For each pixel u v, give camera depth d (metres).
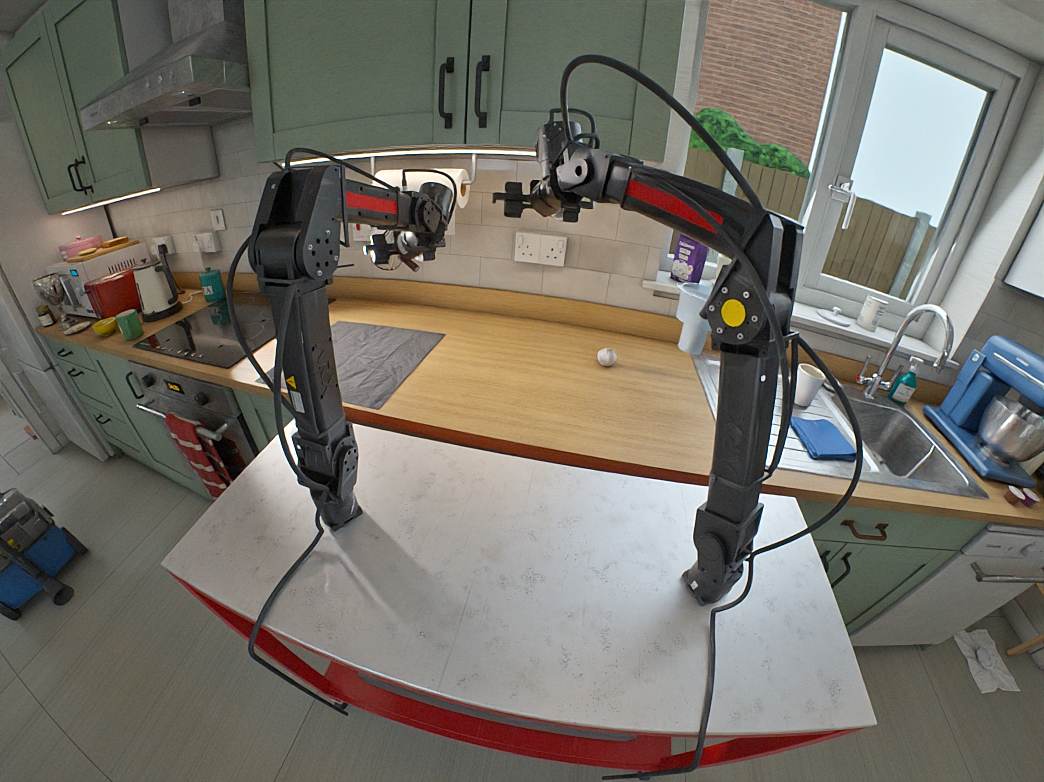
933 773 0.597
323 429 0.410
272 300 0.335
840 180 0.834
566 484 0.589
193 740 0.677
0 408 1.693
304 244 0.297
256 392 0.784
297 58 0.580
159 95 0.506
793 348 0.305
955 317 0.845
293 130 0.674
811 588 0.420
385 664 0.336
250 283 1.312
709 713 0.295
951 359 0.863
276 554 0.427
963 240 0.776
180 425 0.860
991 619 0.983
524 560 0.469
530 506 0.548
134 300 1.101
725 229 0.283
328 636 0.351
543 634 0.384
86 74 0.607
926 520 0.596
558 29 0.499
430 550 0.470
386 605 0.396
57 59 0.570
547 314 1.147
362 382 0.806
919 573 0.697
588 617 0.404
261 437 0.919
